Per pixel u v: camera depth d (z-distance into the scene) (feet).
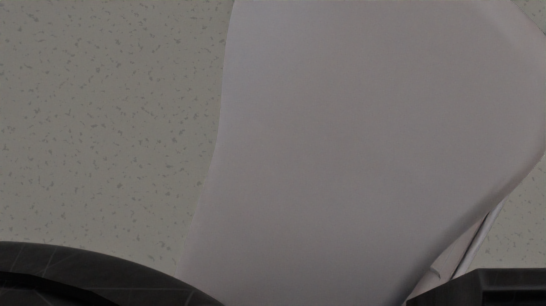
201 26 1.784
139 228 1.705
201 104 1.758
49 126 1.714
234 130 0.763
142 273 0.187
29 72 1.726
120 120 1.733
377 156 0.742
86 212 1.697
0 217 1.676
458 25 0.726
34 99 1.719
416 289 0.940
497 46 0.722
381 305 0.747
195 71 1.767
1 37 1.730
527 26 0.724
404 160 0.738
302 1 0.748
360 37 0.741
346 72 0.744
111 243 1.694
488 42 0.723
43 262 0.196
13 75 1.721
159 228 1.709
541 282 0.566
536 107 0.718
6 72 1.721
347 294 0.751
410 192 0.738
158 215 1.713
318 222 0.753
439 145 0.733
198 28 1.782
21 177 1.692
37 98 1.720
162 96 1.751
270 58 0.755
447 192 0.733
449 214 0.734
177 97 1.755
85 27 1.754
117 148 1.724
